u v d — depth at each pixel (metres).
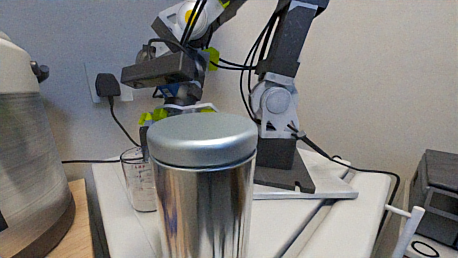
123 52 0.403
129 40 0.405
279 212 0.223
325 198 0.268
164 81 0.228
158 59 0.212
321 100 0.916
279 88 0.259
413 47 0.640
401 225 0.481
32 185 0.189
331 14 0.811
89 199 0.430
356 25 0.751
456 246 0.401
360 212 0.225
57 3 0.316
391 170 0.755
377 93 0.741
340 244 0.181
